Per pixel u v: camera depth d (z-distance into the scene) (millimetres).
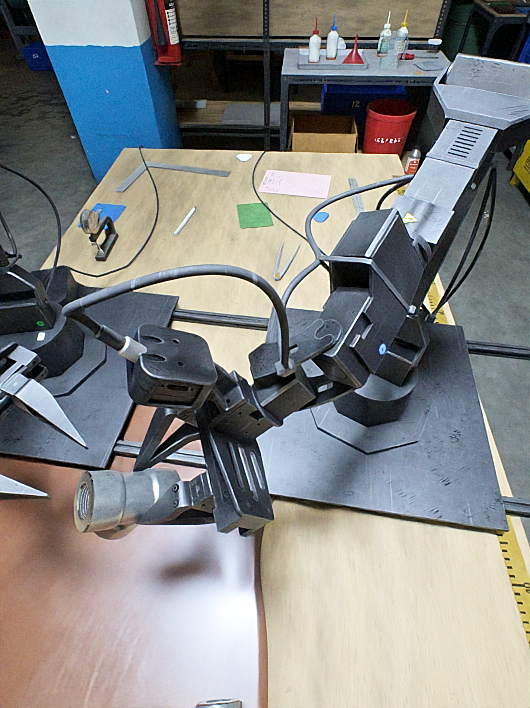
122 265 888
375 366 269
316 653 439
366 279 268
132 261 891
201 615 460
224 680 422
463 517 507
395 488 531
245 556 500
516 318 1952
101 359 667
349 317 254
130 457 587
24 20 5341
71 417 605
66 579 485
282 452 566
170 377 203
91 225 826
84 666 430
